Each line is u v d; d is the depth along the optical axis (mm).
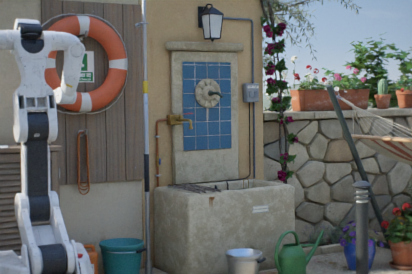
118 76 4677
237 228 4747
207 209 4622
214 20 4974
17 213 3718
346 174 5914
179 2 5031
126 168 4859
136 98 4874
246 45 5332
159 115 4990
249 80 5359
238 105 5319
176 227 4685
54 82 4460
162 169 5020
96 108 4629
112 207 4840
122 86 4721
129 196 4900
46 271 3444
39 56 3708
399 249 4824
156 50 4956
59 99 3865
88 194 4748
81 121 4681
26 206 3662
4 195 4072
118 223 4867
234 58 5230
